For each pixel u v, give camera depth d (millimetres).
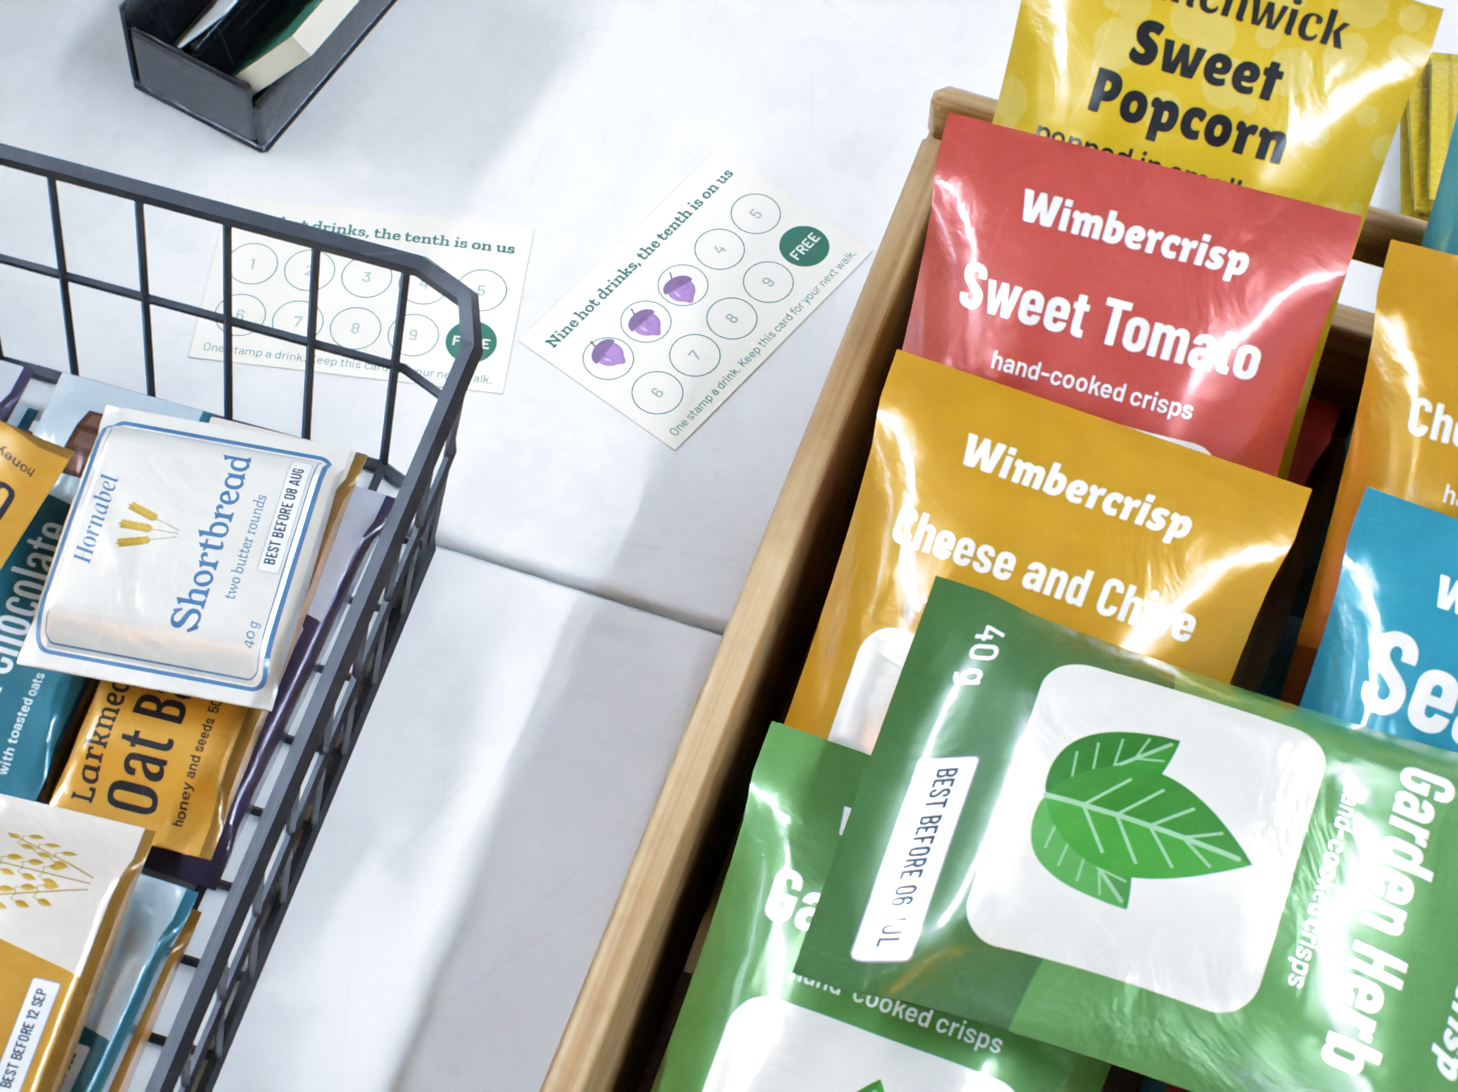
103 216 962
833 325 948
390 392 893
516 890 859
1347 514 803
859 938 731
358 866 861
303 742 783
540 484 920
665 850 773
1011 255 806
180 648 832
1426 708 761
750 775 854
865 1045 742
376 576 806
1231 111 821
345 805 870
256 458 858
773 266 957
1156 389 797
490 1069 834
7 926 792
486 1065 835
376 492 905
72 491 877
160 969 817
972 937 720
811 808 771
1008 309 803
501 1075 833
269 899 809
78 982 787
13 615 858
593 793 873
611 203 968
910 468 787
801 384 938
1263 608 897
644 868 771
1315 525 910
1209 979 712
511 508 916
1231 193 807
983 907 721
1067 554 776
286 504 850
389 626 893
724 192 970
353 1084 831
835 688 784
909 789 747
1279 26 826
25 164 866
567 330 945
